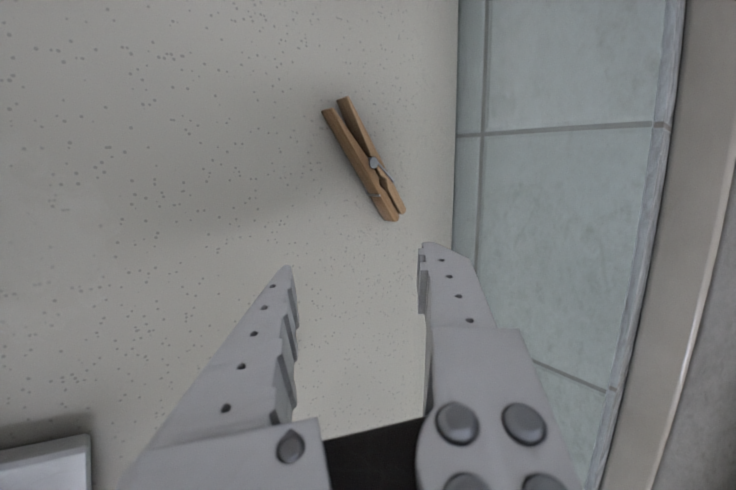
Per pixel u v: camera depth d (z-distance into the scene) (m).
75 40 0.094
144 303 0.120
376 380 0.216
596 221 0.174
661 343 0.187
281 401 0.066
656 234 0.183
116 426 0.119
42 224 0.096
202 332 0.136
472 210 0.233
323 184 0.164
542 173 0.192
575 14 0.163
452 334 0.061
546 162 0.189
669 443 0.238
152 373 0.125
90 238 0.106
